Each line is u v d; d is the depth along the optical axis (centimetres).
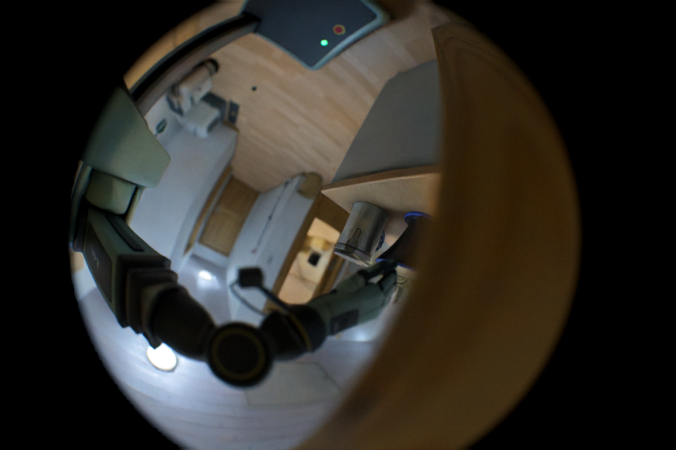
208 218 379.8
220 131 160.4
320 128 130.2
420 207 31.0
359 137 48.1
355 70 64.8
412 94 35.9
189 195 153.7
